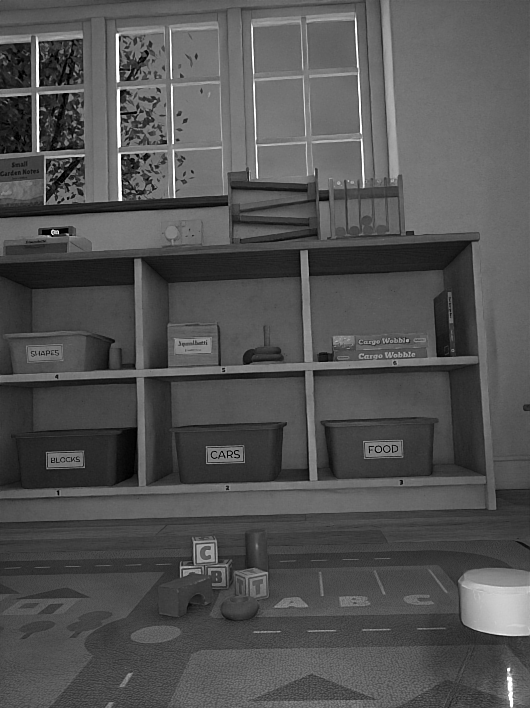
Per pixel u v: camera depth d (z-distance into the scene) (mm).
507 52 2272
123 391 2221
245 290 2226
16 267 1930
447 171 2250
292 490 1816
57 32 2615
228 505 1823
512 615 225
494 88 2264
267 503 1817
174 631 865
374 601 965
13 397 2087
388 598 977
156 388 1996
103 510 1840
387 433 1807
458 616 883
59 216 2313
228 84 2555
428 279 2195
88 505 1844
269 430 1815
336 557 1254
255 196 2165
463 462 2019
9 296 2088
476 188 2239
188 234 2248
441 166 2252
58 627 899
